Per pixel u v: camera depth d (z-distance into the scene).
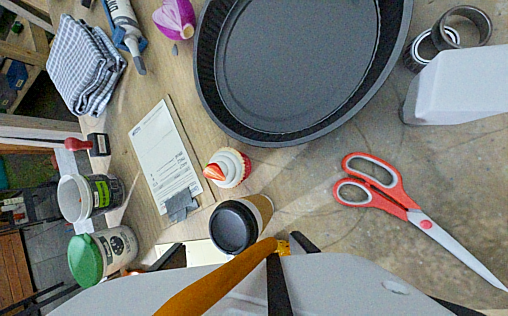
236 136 0.282
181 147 0.364
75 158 0.661
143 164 0.415
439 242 0.210
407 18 0.189
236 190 0.325
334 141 0.254
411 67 0.209
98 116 0.474
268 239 0.063
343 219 0.256
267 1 0.277
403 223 0.228
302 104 0.266
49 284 2.613
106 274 0.392
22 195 2.168
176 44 0.360
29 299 2.142
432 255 0.218
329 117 0.251
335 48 0.244
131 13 0.369
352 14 0.233
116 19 0.351
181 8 0.285
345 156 0.242
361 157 0.232
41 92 2.305
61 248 2.375
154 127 0.392
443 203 0.211
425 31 0.196
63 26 0.388
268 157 0.296
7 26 2.612
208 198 0.347
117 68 0.415
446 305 0.064
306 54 0.259
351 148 0.246
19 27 1.822
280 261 0.057
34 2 0.629
